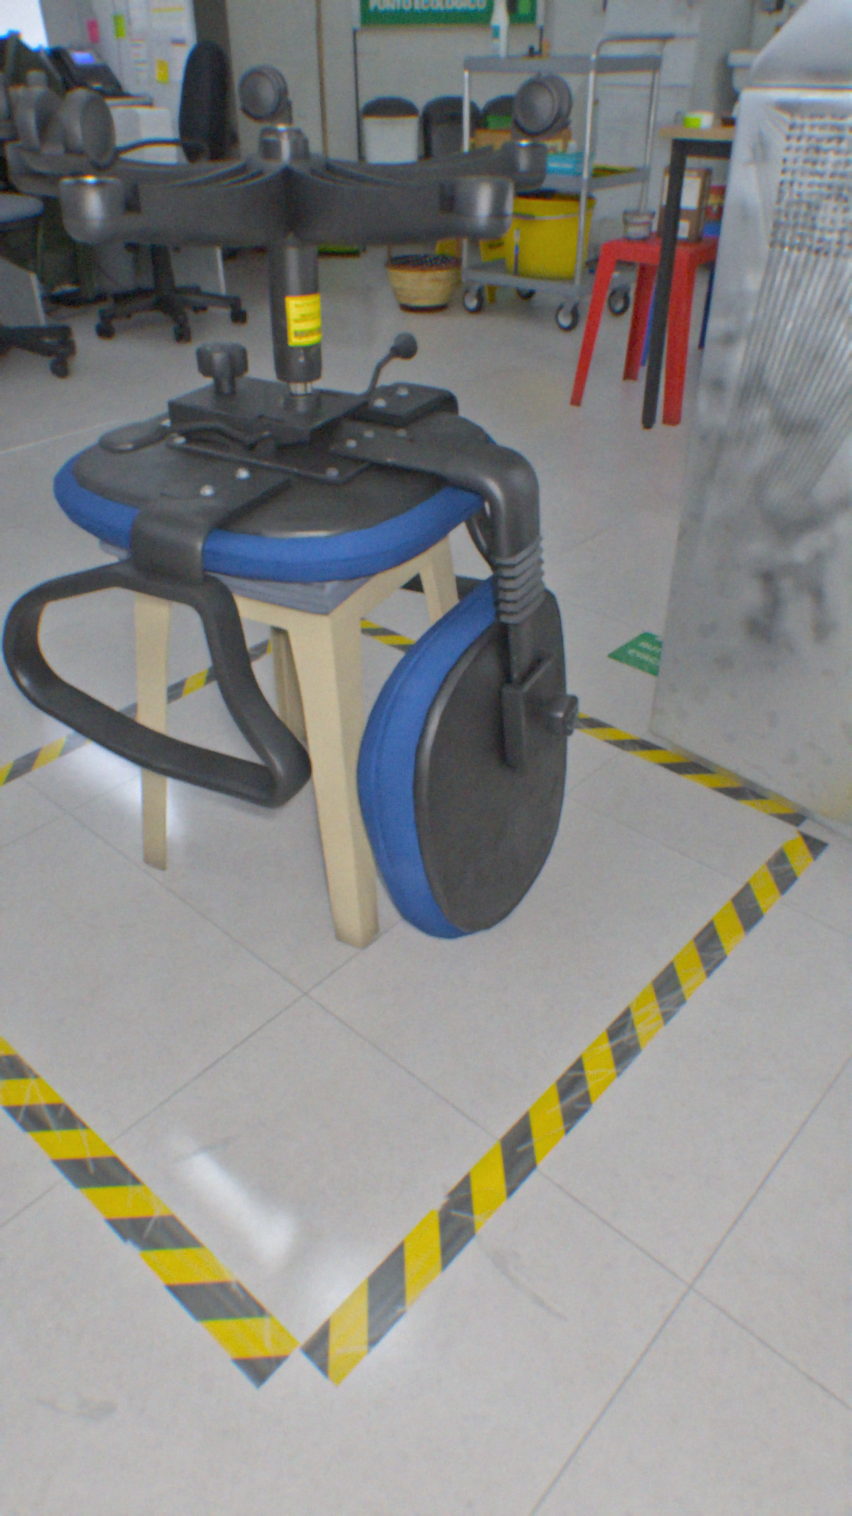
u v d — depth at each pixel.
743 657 1.404
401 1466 0.812
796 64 1.067
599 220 4.941
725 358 1.244
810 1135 1.051
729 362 1.242
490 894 1.216
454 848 1.123
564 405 3.124
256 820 1.483
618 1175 1.017
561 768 1.369
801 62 1.063
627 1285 0.927
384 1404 0.849
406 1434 0.830
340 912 1.259
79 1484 0.804
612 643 1.903
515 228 3.944
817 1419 0.836
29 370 3.515
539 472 2.649
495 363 3.530
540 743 1.178
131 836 1.456
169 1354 0.883
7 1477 0.808
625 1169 1.022
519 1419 0.838
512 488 1.014
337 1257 0.951
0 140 3.300
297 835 1.454
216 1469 0.811
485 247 4.250
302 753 1.029
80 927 1.308
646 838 1.441
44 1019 1.186
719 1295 0.919
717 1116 1.071
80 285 3.571
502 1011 1.189
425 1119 1.071
